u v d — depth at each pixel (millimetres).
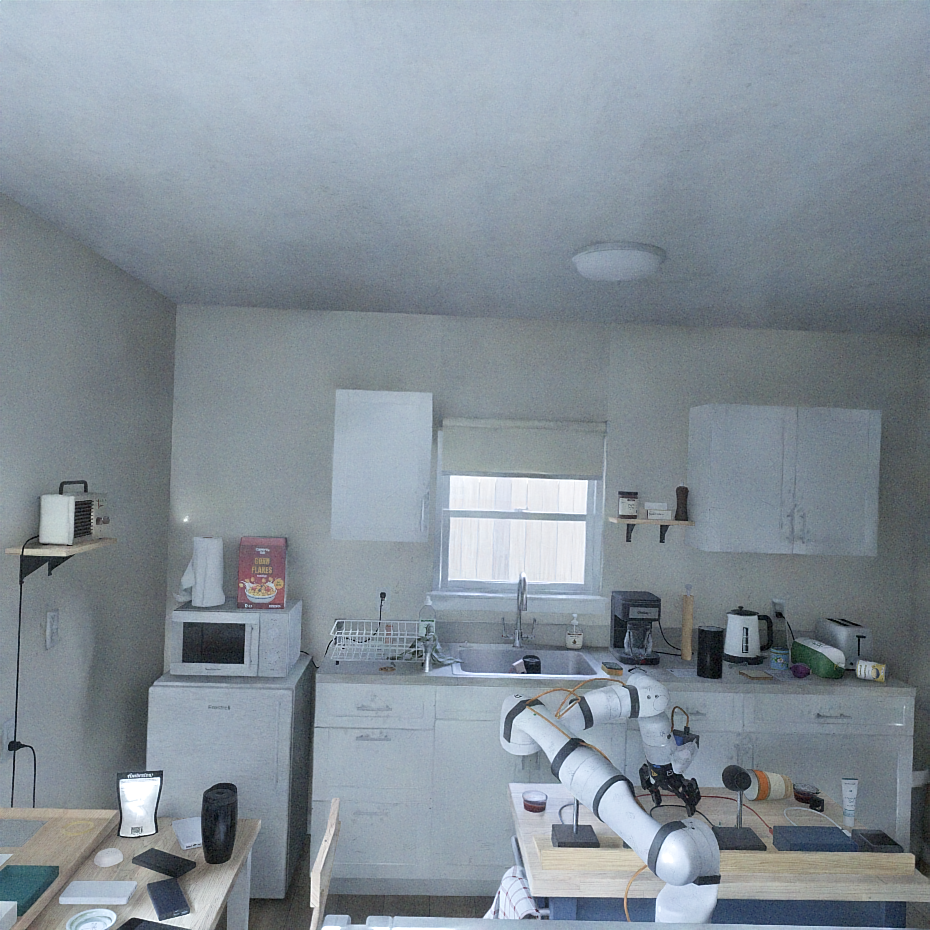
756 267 2723
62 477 2637
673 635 3814
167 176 2035
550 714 1657
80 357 2740
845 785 1968
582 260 2571
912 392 3892
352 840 3172
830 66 1375
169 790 3105
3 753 2312
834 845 1734
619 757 3208
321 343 3776
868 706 3258
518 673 3327
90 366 2823
